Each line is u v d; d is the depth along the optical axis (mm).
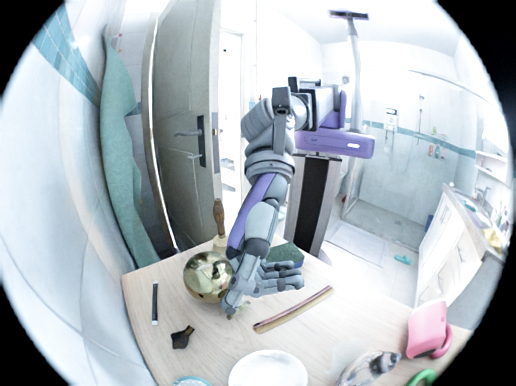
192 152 567
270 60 1440
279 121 151
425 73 586
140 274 297
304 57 1767
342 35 1430
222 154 2345
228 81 2681
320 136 524
